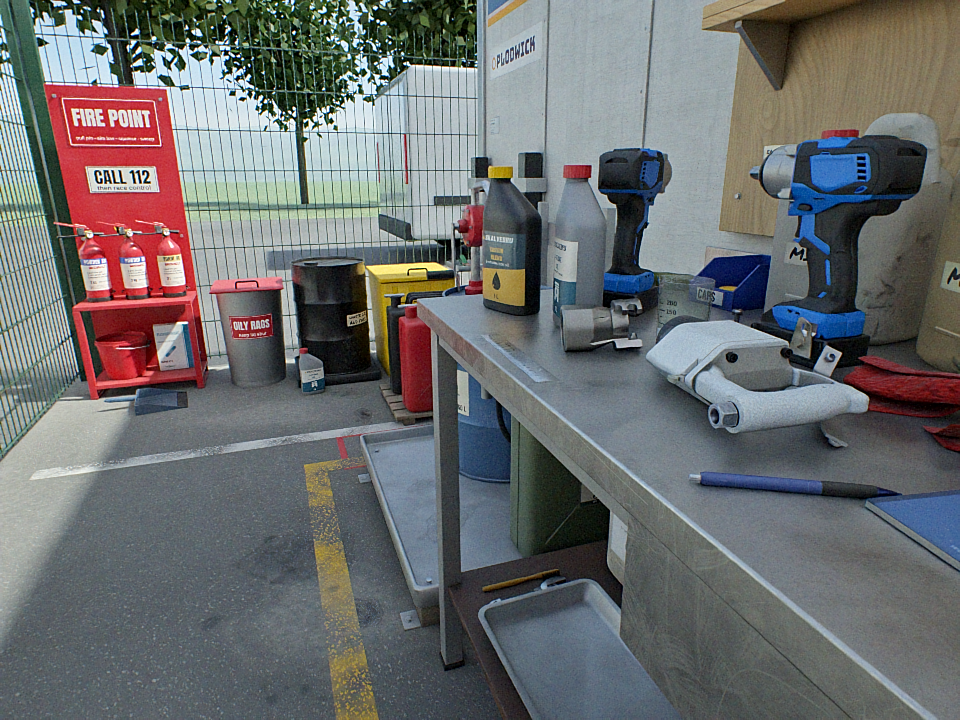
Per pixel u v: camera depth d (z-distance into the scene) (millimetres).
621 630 513
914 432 519
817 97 1039
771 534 373
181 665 1311
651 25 1506
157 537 1778
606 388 630
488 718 1179
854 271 666
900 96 904
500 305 975
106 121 2806
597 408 576
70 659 1329
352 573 1612
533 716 889
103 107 2788
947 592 321
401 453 2087
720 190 1341
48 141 2812
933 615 304
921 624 298
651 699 959
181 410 2746
